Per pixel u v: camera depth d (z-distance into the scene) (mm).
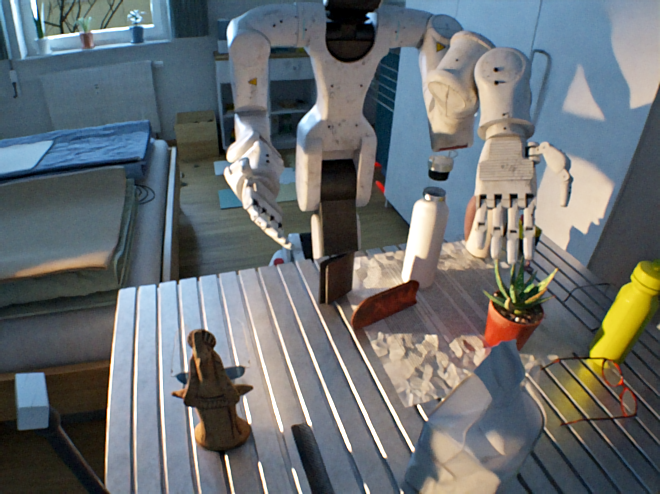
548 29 1190
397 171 2430
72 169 1645
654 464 559
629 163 1009
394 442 612
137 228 1493
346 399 677
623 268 1287
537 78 1282
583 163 1164
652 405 656
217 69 2944
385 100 2778
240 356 744
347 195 1167
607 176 1087
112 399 646
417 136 2139
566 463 586
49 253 1104
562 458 594
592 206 1155
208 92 3385
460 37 575
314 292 902
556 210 1301
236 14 3098
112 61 3003
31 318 1073
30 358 1039
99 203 1386
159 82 3214
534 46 1264
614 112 1026
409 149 2246
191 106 3407
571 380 712
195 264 2126
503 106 513
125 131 2062
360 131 1069
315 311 870
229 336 799
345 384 702
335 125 1041
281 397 675
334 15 882
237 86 985
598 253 1184
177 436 601
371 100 3860
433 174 781
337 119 1031
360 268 980
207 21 2994
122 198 1417
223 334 787
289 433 619
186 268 2095
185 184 2871
